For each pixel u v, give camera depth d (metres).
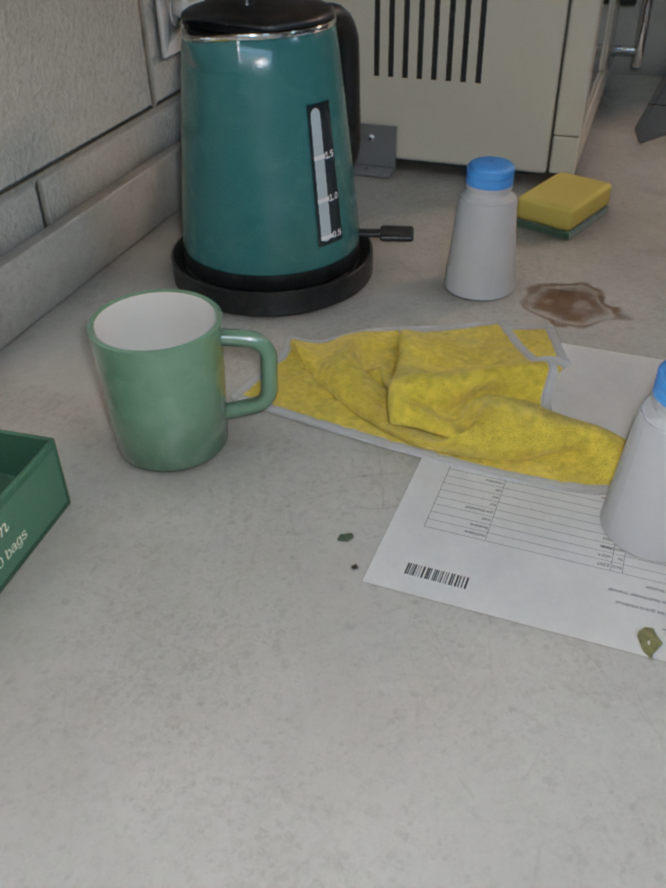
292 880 0.346
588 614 0.455
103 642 0.445
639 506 0.473
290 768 0.386
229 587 0.474
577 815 0.366
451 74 0.918
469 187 0.701
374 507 0.526
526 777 0.380
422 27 0.901
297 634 0.447
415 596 0.467
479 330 0.689
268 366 0.544
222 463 0.563
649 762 0.386
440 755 0.390
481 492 0.536
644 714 0.406
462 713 0.407
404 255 0.814
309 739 0.397
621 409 0.605
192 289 0.734
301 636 0.446
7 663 0.435
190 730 0.402
